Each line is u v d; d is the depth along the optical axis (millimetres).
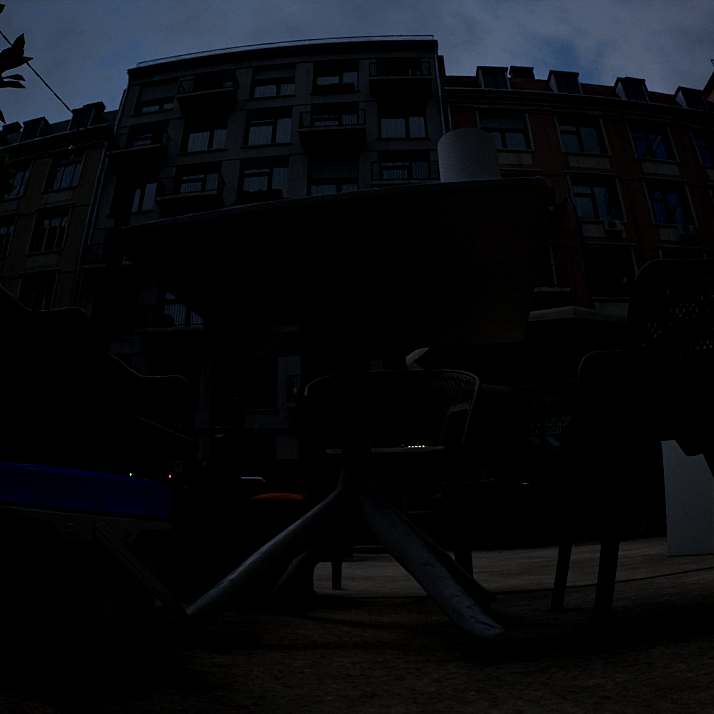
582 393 1439
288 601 1635
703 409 1039
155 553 745
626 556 2896
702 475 2344
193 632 1051
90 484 637
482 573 2640
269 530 1666
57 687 554
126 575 664
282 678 734
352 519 1152
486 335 1570
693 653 667
